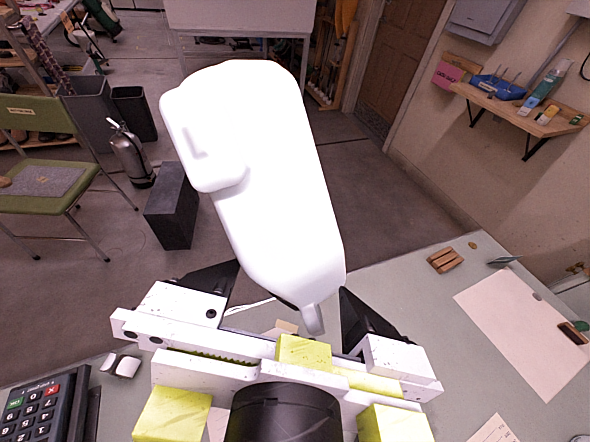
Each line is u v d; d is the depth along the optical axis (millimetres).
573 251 1310
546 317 634
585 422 490
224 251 1541
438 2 1784
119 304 1267
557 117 1210
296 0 2054
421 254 732
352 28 2416
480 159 1649
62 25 4247
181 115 121
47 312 1209
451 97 1739
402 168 2326
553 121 1170
